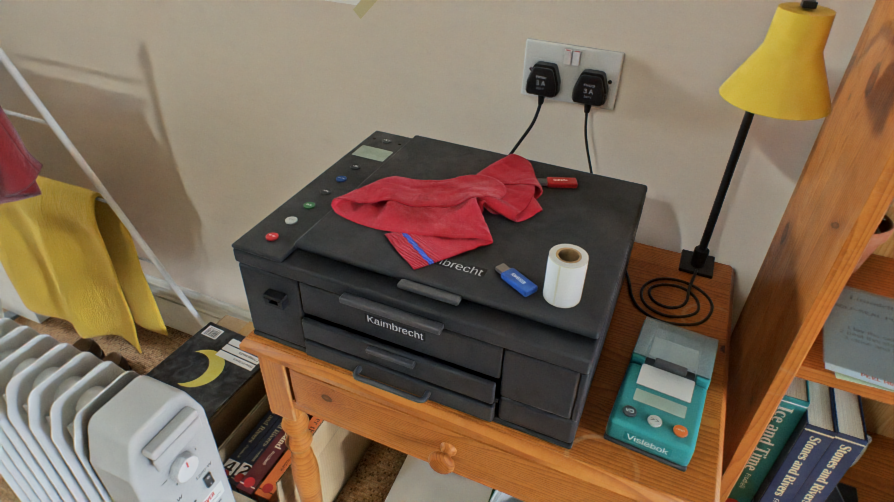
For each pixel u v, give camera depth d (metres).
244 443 1.242
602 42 0.841
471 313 0.604
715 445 0.655
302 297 0.683
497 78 0.936
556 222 0.714
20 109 1.502
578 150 0.947
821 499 0.751
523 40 0.886
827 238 0.603
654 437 0.618
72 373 0.842
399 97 1.028
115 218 1.273
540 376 0.595
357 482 1.371
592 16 0.828
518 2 0.858
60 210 1.232
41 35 1.316
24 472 0.959
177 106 1.264
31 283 1.467
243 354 1.377
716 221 0.863
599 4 0.816
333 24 1.002
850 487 0.884
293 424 0.880
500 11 0.876
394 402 0.705
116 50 1.246
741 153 0.848
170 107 1.275
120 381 0.816
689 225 0.941
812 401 0.726
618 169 0.937
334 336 0.684
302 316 0.706
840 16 0.714
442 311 0.606
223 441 1.300
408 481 1.313
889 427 0.962
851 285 0.763
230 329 1.453
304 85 1.097
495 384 0.624
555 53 0.868
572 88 0.886
